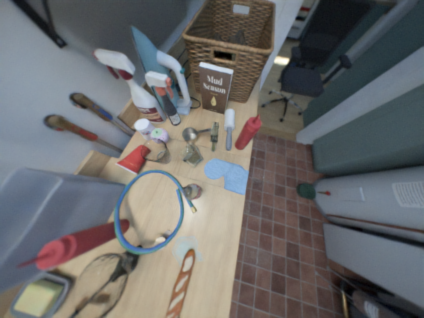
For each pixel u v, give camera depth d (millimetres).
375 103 899
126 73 312
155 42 529
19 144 243
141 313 284
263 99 1888
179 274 301
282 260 1058
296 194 1301
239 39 562
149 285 305
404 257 680
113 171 421
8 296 272
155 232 352
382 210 777
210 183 418
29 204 254
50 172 259
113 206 365
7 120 223
